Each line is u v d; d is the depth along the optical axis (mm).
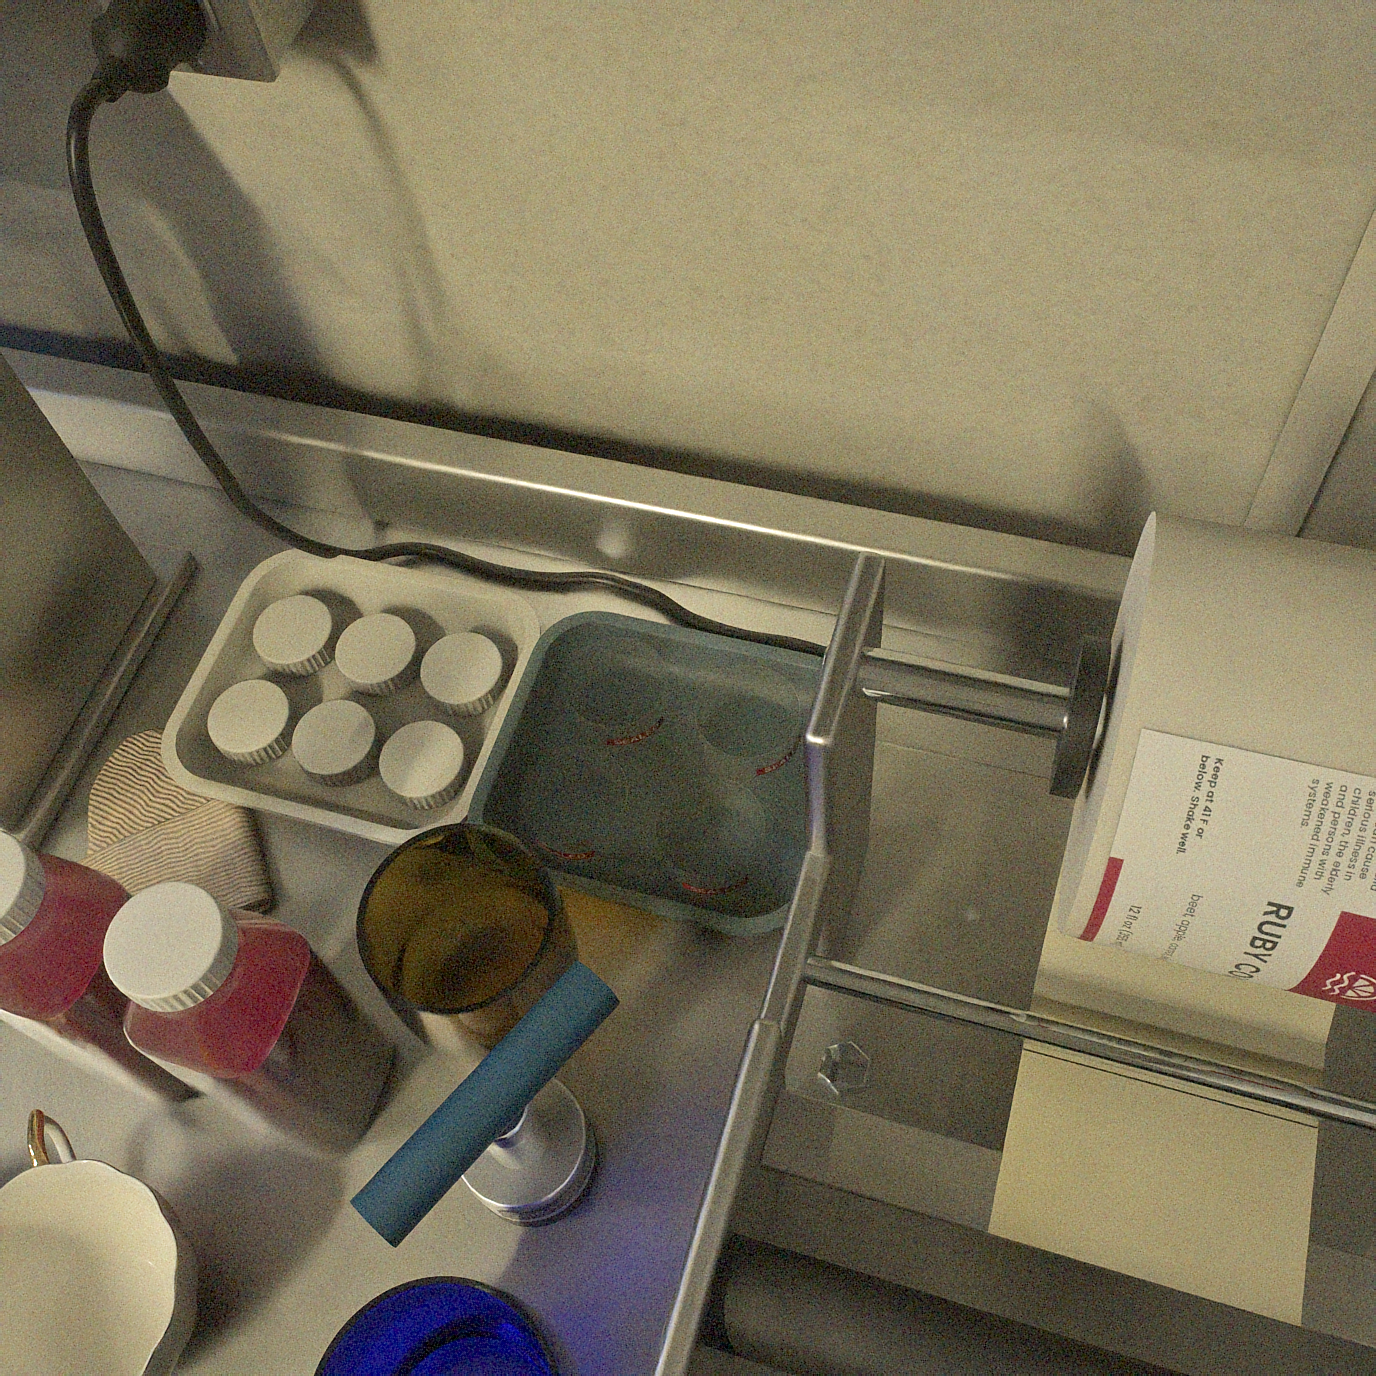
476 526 721
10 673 637
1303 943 362
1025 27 463
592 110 545
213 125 615
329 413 711
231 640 697
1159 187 498
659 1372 387
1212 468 607
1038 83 479
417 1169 476
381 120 583
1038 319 566
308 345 729
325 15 546
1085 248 530
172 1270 557
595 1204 565
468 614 702
